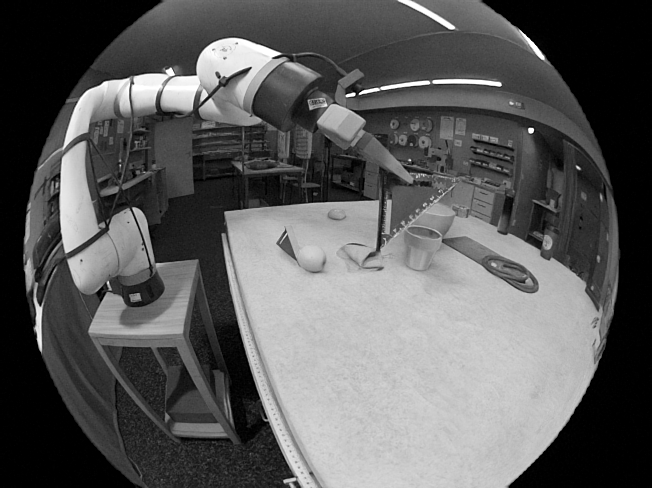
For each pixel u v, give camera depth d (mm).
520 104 1703
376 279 577
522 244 891
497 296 509
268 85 245
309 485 198
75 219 271
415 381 311
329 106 270
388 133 4822
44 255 373
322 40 1796
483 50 1049
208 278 2057
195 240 2812
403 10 898
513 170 2487
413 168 3616
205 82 256
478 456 162
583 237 3282
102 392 622
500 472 89
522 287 523
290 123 307
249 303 472
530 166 2718
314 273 591
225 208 4146
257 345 434
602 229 885
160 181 3449
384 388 303
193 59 1841
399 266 642
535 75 724
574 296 460
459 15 595
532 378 256
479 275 608
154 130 4141
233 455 733
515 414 203
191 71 2272
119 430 546
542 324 384
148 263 545
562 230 1810
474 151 2905
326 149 11441
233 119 385
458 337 391
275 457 764
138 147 2855
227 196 5034
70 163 219
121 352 1073
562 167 3654
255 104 267
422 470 172
